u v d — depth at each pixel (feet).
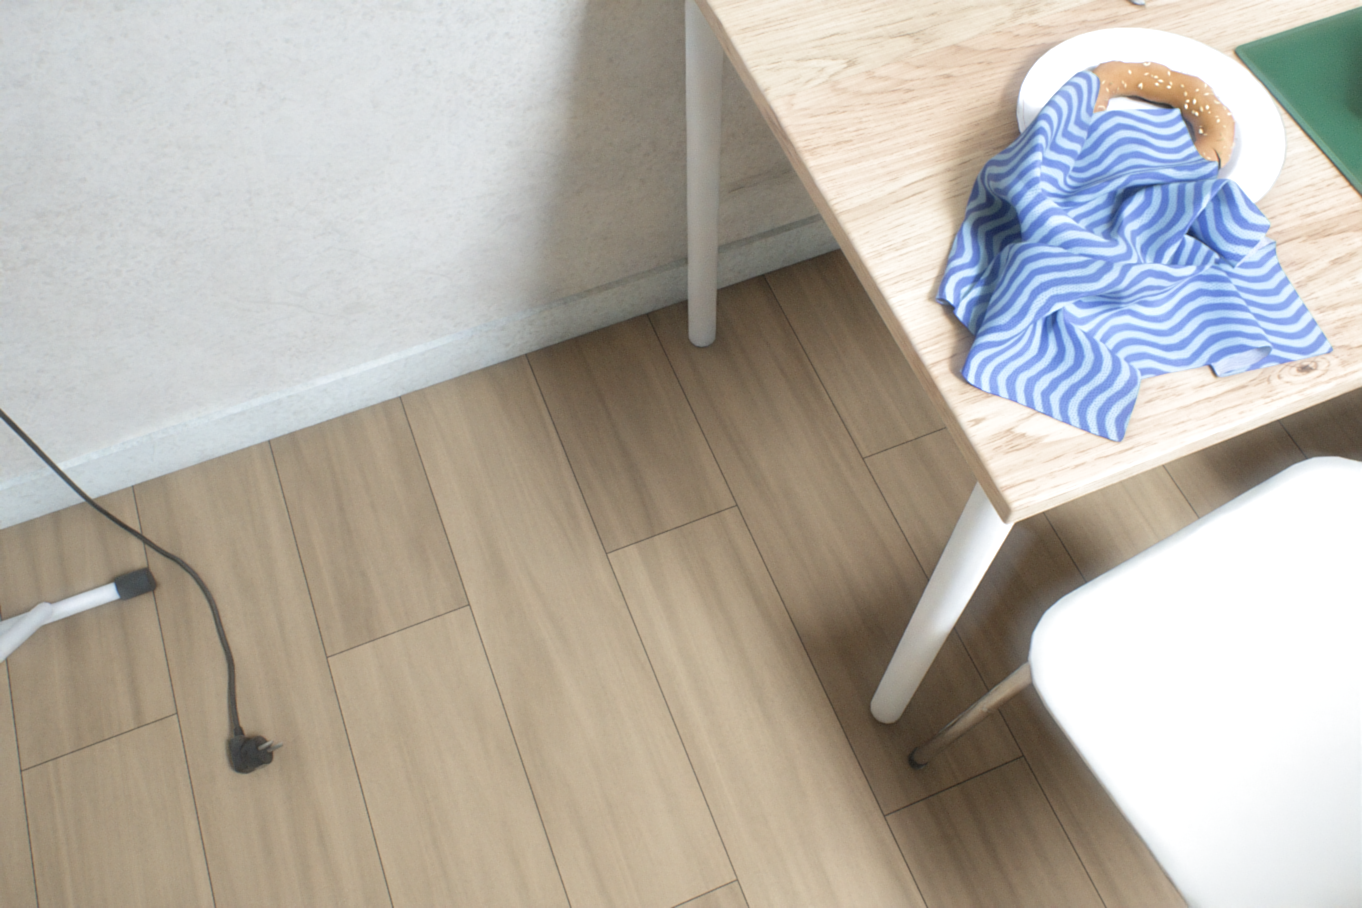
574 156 4.554
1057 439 2.482
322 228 4.355
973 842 4.416
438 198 4.458
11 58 3.323
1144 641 3.229
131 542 5.033
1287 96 2.943
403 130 4.108
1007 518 2.446
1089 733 3.099
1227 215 2.577
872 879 4.354
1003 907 4.305
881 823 4.451
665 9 4.106
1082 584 4.915
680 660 4.766
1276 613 3.273
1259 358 2.557
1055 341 2.539
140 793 4.521
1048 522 5.054
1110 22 3.087
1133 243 2.612
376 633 4.829
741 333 5.537
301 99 3.829
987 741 4.599
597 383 5.407
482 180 4.468
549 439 5.266
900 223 2.766
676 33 4.221
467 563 4.977
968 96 2.961
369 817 4.473
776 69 3.011
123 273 4.162
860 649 4.784
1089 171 2.744
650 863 4.386
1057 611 3.274
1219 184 2.547
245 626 4.847
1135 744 3.086
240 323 4.617
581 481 5.163
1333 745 3.095
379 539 5.033
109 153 3.717
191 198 3.997
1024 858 4.387
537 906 4.316
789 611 4.865
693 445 5.247
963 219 2.770
